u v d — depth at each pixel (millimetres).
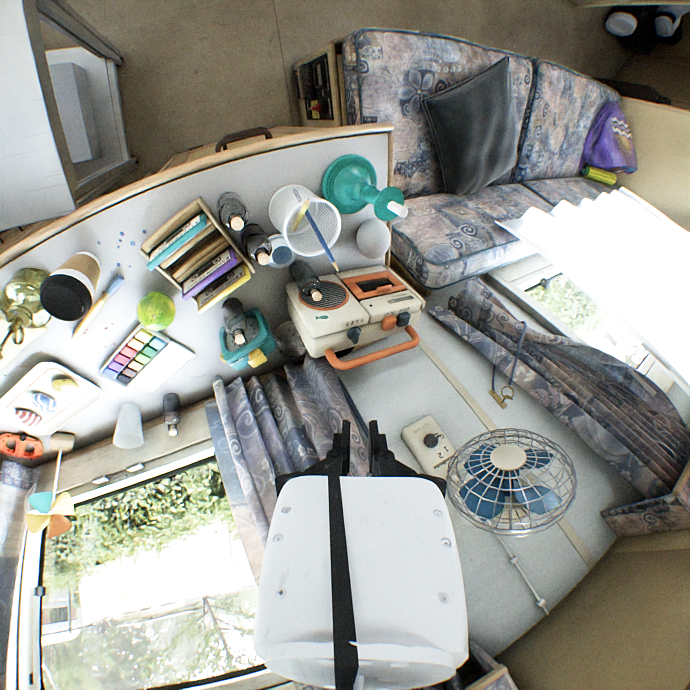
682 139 614
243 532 369
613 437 341
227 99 715
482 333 608
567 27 748
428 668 53
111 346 407
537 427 480
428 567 89
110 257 312
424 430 487
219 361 552
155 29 467
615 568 240
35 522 321
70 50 353
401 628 65
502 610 283
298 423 512
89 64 396
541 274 789
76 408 446
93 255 293
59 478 468
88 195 381
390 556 95
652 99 680
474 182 732
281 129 688
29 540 388
